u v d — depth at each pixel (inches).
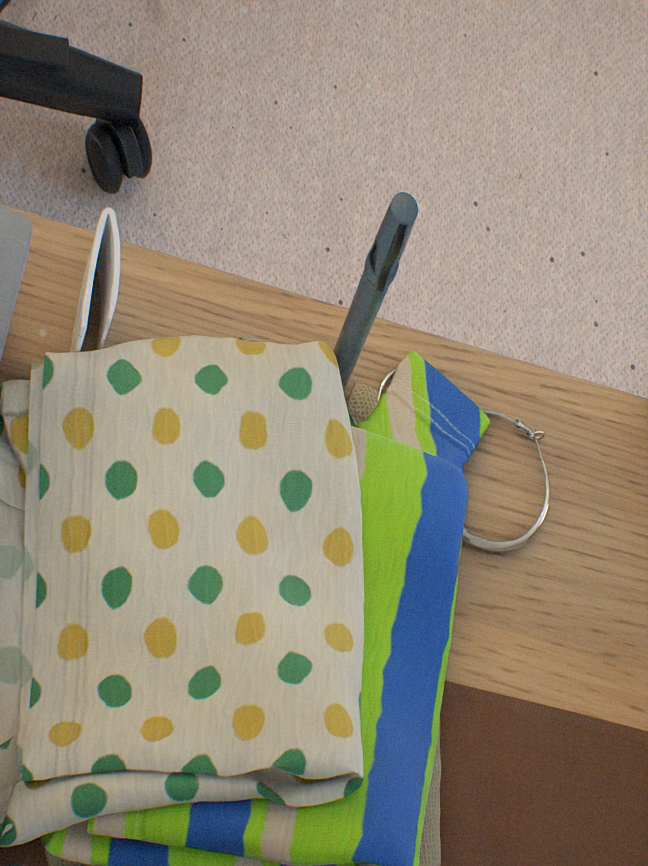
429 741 42.70
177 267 45.91
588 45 87.41
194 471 43.13
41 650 42.34
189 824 40.74
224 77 83.25
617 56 87.54
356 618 42.57
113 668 42.10
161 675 41.94
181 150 81.82
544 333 82.66
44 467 43.29
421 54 85.54
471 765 43.69
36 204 79.77
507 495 45.86
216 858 40.94
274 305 46.12
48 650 42.34
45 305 44.96
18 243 42.15
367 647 43.12
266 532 43.14
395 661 43.19
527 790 43.78
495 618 44.88
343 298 81.28
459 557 44.26
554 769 44.05
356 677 41.91
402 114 84.45
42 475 43.26
